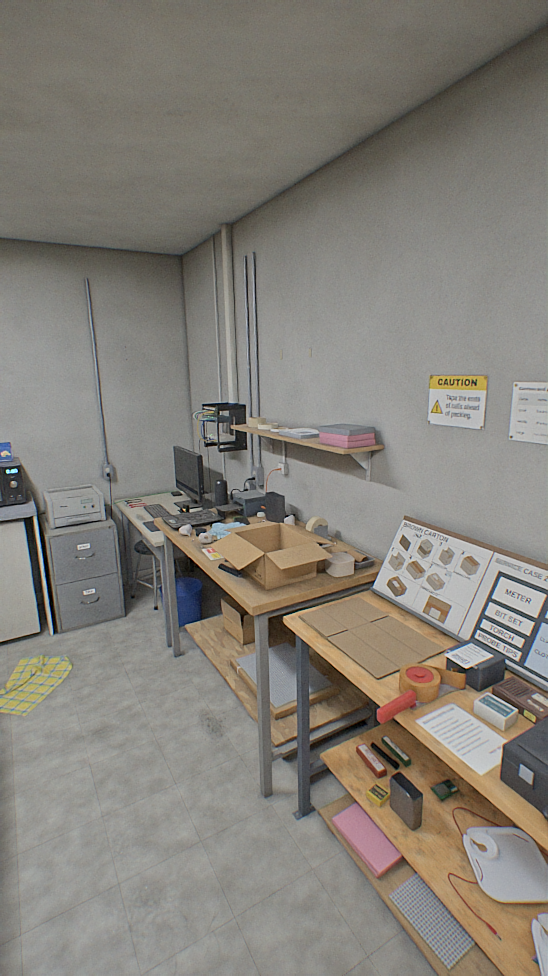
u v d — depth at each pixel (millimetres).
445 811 1711
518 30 1320
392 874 1671
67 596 3318
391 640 1601
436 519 1871
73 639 3270
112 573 3448
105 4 1195
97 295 3578
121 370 3762
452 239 1642
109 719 2512
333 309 2250
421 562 1819
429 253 1732
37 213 2744
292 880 1707
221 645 2799
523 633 1441
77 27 1272
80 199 2534
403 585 1843
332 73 1492
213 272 3310
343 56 1412
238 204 2659
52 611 3659
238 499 2895
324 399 2407
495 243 1508
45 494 3441
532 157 1377
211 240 3302
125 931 1564
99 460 3809
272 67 1456
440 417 1784
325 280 2273
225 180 2317
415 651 1538
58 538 3216
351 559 2037
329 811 1911
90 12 1221
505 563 1565
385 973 1443
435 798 1763
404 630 1660
